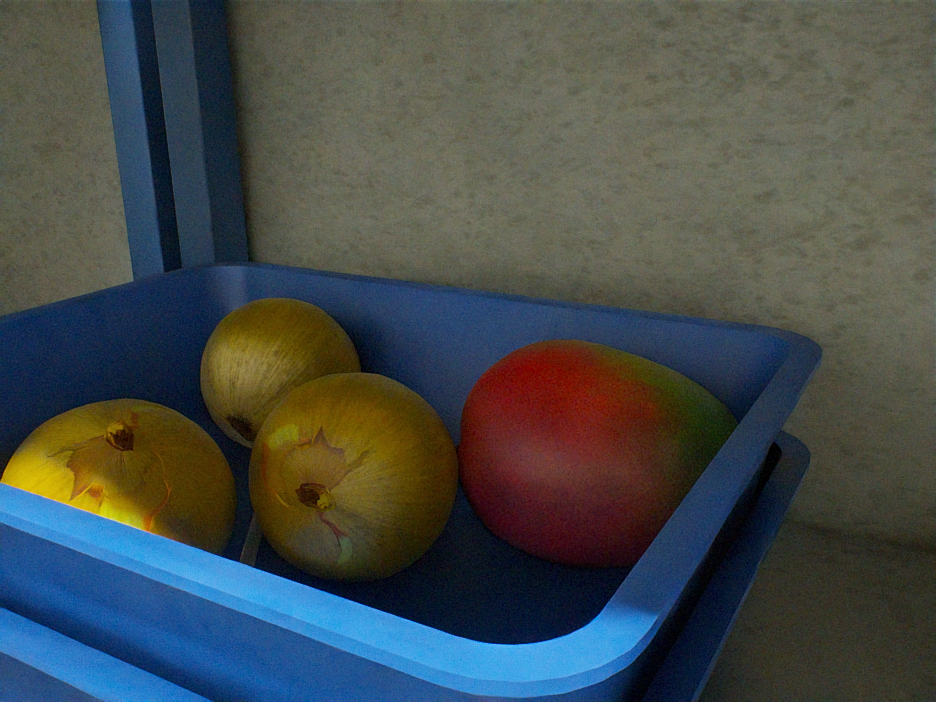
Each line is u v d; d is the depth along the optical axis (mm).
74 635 298
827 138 479
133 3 637
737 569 319
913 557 493
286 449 350
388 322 521
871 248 484
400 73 597
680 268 539
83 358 493
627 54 519
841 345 505
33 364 468
